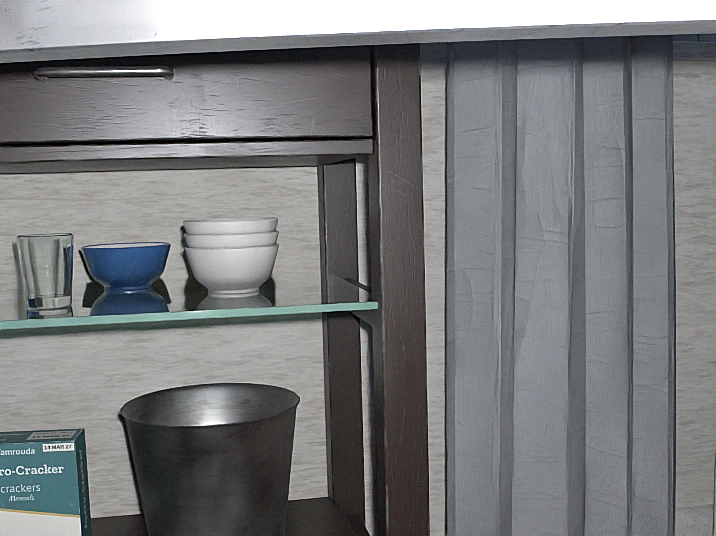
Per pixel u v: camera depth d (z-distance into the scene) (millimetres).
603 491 1189
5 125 758
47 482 890
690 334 1358
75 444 891
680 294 1349
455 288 1144
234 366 1218
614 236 1148
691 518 1379
